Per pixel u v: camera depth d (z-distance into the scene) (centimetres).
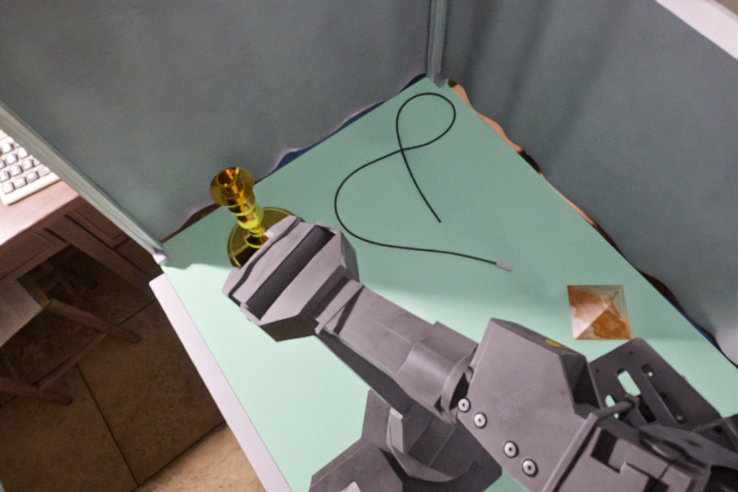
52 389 165.6
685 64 53.5
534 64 73.4
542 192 86.4
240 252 83.1
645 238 73.9
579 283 79.6
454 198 87.0
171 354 167.9
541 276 80.4
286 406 74.8
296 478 70.8
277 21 66.7
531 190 86.7
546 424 23.6
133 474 154.0
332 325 35.5
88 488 152.8
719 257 65.7
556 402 23.5
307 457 71.8
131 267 133.3
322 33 73.7
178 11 57.1
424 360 29.7
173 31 58.9
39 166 102.0
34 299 129.3
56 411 162.6
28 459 157.2
